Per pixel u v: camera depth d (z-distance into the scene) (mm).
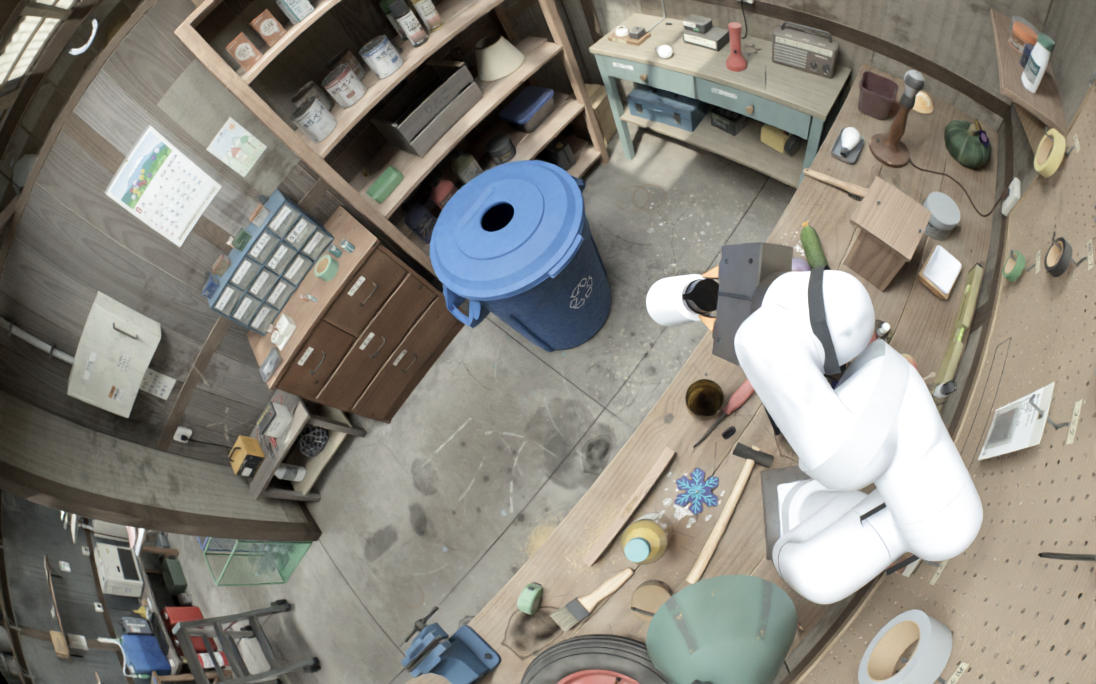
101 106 576
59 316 682
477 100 1542
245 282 1308
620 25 1637
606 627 715
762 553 696
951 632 226
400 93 1473
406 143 1434
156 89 737
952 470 214
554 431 1787
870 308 273
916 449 229
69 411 779
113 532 1735
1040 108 388
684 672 253
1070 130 314
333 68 1154
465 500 1766
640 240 2046
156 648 1225
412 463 1914
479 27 1631
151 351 1051
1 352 405
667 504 795
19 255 445
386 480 1916
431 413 1995
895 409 238
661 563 747
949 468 215
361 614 1637
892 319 789
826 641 507
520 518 1667
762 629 260
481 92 1529
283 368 1354
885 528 282
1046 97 388
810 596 301
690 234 1980
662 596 676
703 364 892
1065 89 343
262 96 1097
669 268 1940
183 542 2204
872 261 779
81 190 638
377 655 1519
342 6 1118
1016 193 598
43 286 584
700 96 1476
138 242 933
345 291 1447
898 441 234
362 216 1759
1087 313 239
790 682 488
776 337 280
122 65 571
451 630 1514
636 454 856
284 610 1685
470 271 1313
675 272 1923
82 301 772
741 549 712
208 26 767
